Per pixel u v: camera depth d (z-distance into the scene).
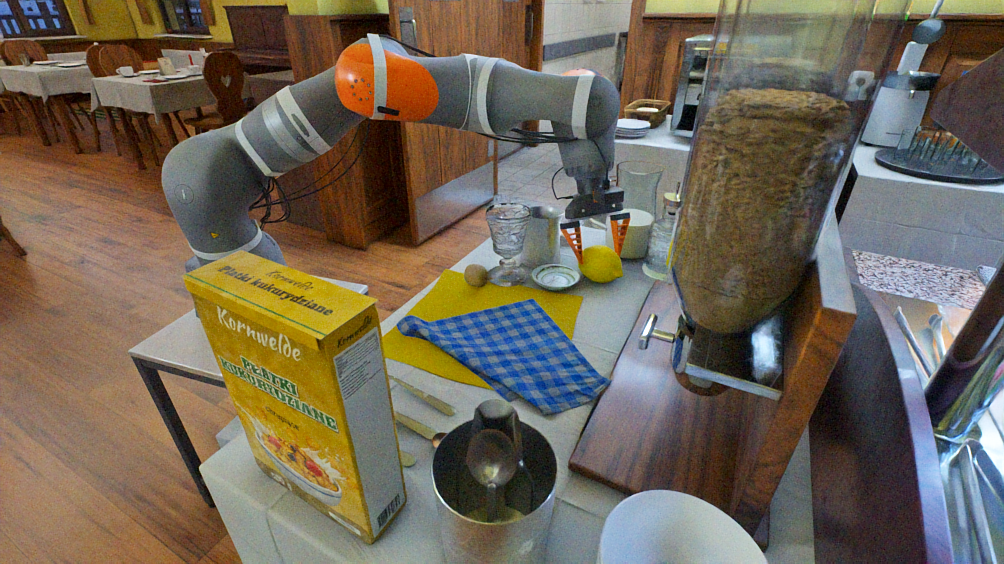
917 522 0.377
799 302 0.437
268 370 0.433
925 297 0.730
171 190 0.904
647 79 2.428
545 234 0.982
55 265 2.614
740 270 0.407
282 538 0.544
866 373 0.571
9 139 5.105
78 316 2.182
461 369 0.738
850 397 0.603
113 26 7.253
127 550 1.243
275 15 5.547
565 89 0.813
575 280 0.940
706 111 2.066
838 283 0.382
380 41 0.831
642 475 0.554
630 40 2.400
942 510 0.377
